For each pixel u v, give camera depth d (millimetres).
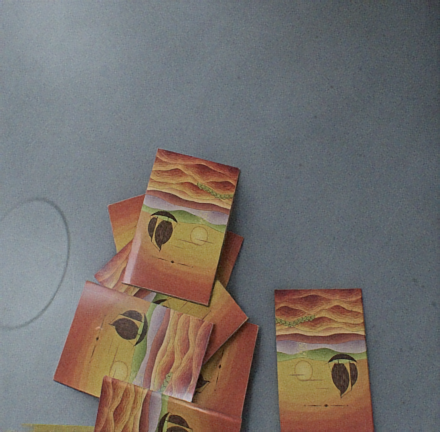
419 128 1106
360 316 993
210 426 881
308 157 1091
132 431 903
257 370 979
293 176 1080
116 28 1178
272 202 1066
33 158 1096
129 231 1030
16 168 1091
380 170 1082
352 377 964
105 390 905
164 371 922
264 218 1057
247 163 1089
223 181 1007
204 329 934
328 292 1006
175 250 975
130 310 949
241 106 1124
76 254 1041
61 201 1071
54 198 1073
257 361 983
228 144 1101
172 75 1145
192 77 1144
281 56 1155
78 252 1042
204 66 1150
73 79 1145
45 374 981
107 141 1105
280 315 995
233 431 875
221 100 1128
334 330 987
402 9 1183
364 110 1118
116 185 1079
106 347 937
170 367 923
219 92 1133
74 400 968
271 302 1012
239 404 935
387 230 1048
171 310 946
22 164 1093
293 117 1116
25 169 1090
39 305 1015
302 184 1076
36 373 982
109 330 943
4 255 1042
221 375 948
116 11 1189
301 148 1097
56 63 1156
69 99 1132
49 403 968
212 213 992
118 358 931
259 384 972
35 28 1179
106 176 1084
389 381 972
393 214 1057
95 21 1183
